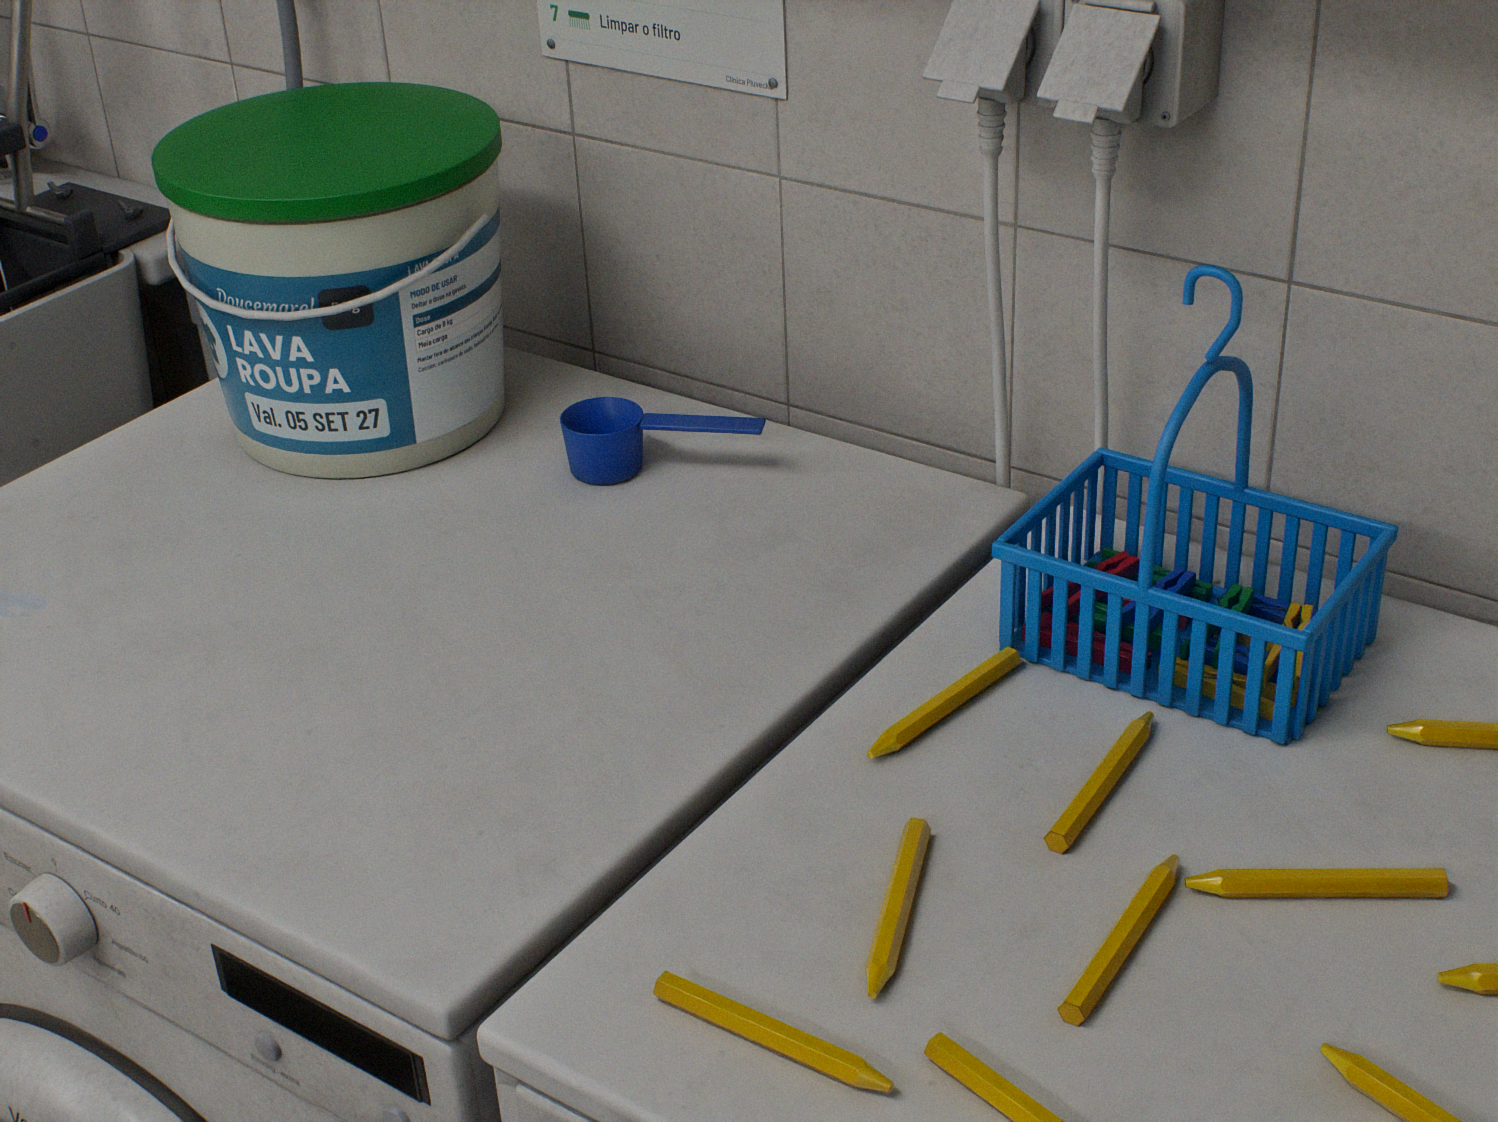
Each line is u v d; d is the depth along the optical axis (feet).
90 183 5.761
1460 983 2.870
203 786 3.439
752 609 3.844
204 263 4.157
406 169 4.079
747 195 4.490
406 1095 3.123
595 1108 2.812
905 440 4.545
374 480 4.356
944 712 3.488
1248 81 3.676
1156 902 3.038
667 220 4.664
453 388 4.346
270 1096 3.441
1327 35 3.552
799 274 4.507
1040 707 3.529
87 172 5.843
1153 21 3.499
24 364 5.047
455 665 3.724
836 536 4.065
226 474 4.410
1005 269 4.176
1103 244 3.746
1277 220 3.768
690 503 4.208
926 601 3.904
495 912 3.127
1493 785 3.287
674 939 3.055
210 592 3.986
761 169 4.434
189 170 4.131
